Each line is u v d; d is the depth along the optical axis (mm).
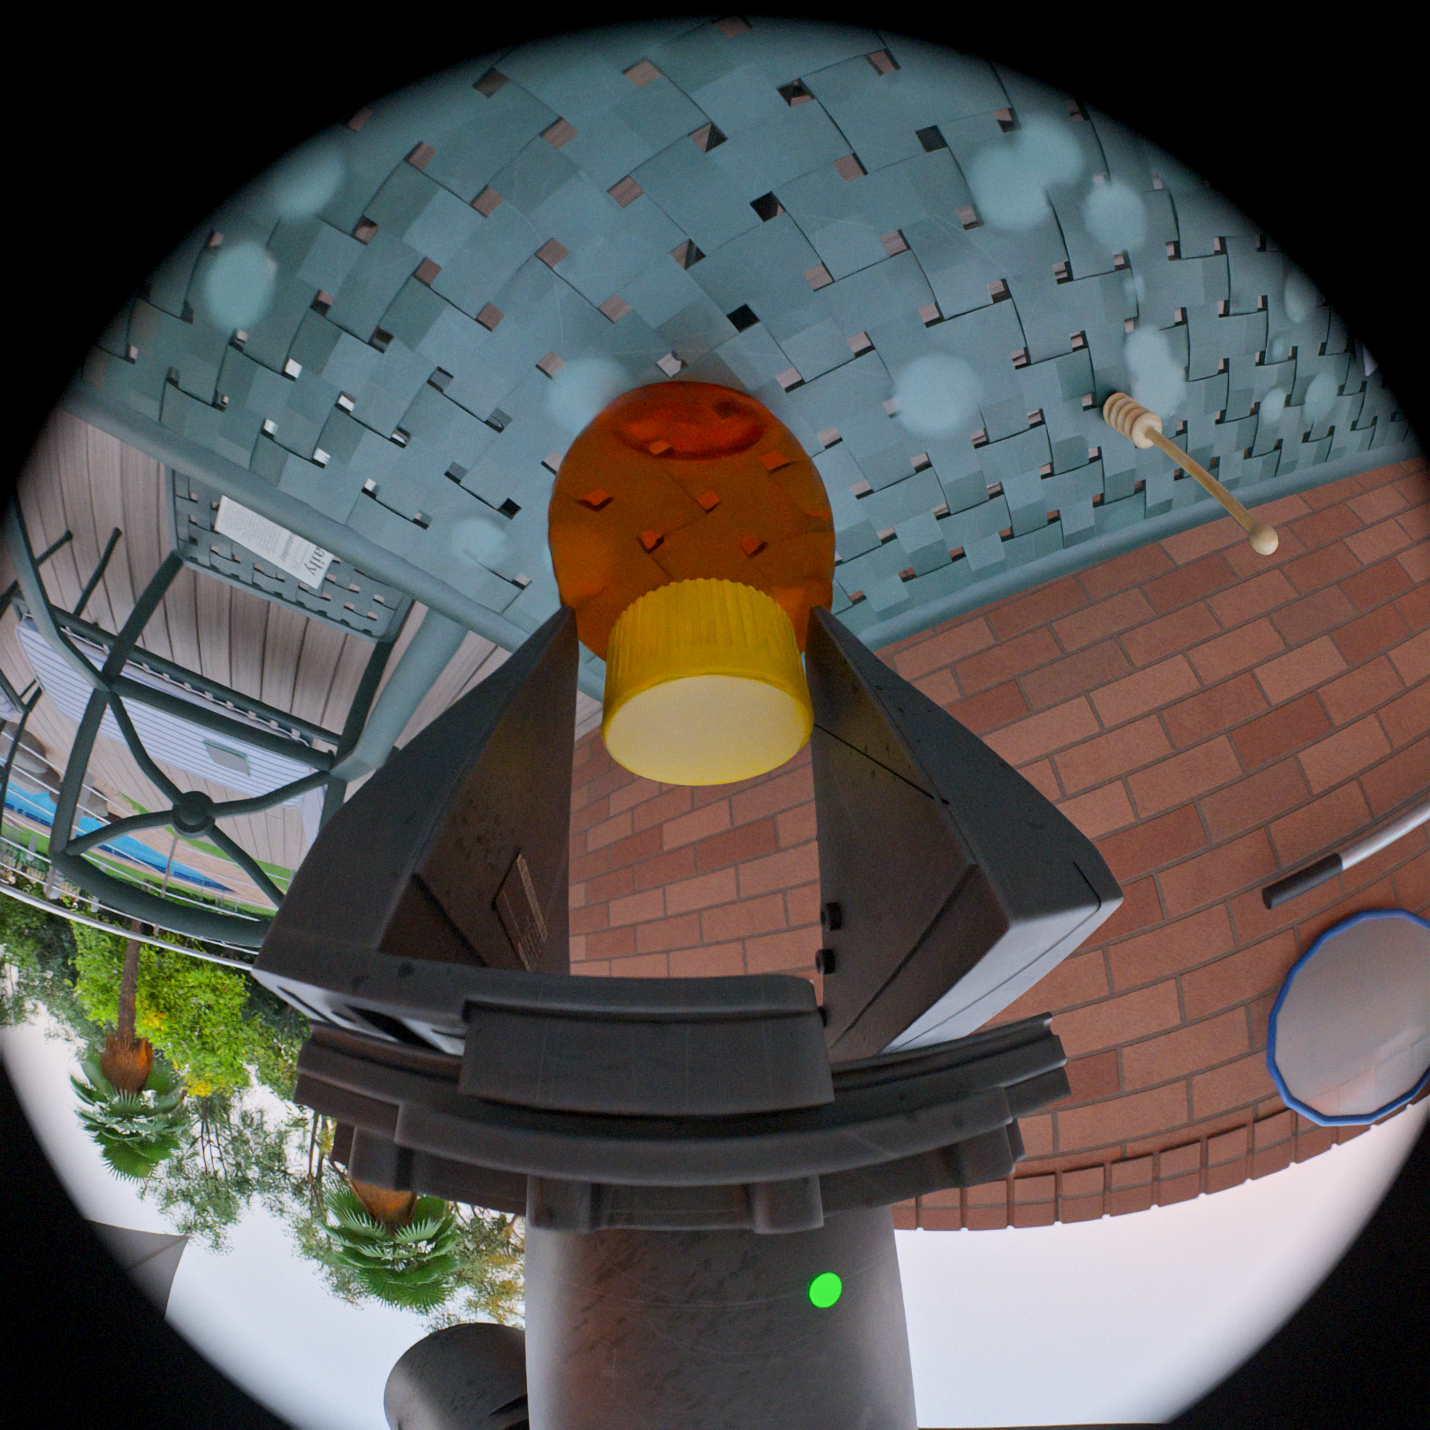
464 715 59
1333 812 285
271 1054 5202
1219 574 474
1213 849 439
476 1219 7064
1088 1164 401
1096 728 625
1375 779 224
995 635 795
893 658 940
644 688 72
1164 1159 318
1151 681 564
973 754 57
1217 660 475
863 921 74
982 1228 447
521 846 69
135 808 1635
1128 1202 321
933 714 64
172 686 555
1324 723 311
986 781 53
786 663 77
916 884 56
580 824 1501
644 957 1140
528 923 70
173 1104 2631
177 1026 3912
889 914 64
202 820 331
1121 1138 386
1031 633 744
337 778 499
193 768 807
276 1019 7341
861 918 75
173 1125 2495
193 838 316
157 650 717
